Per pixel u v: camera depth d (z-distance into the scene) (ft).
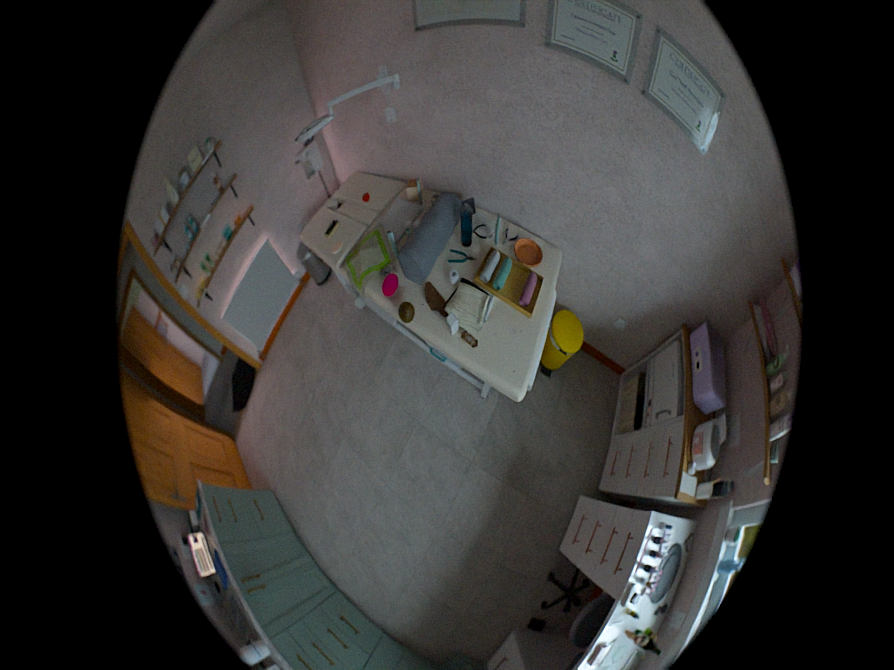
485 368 2.504
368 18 1.605
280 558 1.672
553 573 2.541
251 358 4.319
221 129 1.308
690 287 1.782
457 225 3.546
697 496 0.835
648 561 0.860
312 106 3.625
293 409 4.300
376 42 1.996
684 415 1.560
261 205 3.516
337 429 4.175
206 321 2.377
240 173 2.459
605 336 3.997
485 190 3.505
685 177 1.105
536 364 3.027
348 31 1.812
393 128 3.411
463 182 3.638
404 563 2.915
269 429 3.955
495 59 1.770
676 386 2.031
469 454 3.986
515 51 1.572
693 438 1.272
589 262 3.154
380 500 3.540
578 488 3.409
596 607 1.143
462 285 2.883
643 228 2.049
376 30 1.802
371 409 4.414
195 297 1.796
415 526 3.323
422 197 3.965
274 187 3.730
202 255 1.945
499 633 1.970
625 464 2.684
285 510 3.017
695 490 0.915
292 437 3.964
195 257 1.710
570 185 2.506
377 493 3.604
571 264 3.454
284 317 5.516
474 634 2.008
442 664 1.482
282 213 4.339
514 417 4.259
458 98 2.451
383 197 4.089
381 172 4.576
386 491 3.637
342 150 4.603
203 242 1.893
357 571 2.677
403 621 2.150
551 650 1.177
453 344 2.646
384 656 1.187
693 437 1.281
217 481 1.651
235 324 3.398
